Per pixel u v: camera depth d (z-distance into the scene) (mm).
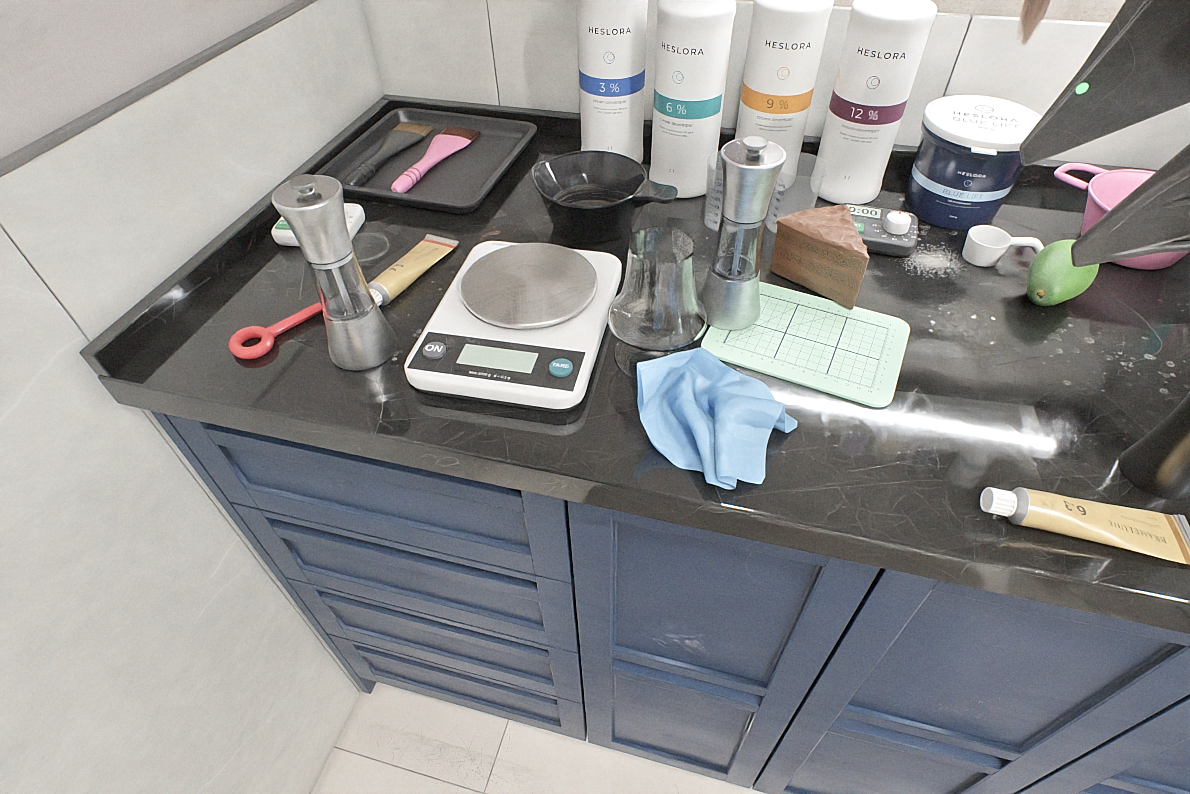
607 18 747
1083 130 308
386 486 687
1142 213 252
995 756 770
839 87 746
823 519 505
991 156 700
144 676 757
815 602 617
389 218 816
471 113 976
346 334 601
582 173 809
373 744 1227
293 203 512
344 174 887
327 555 860
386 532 750
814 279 683
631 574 684
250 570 906
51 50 554
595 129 846
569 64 910
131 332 638
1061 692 629
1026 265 727
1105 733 649
